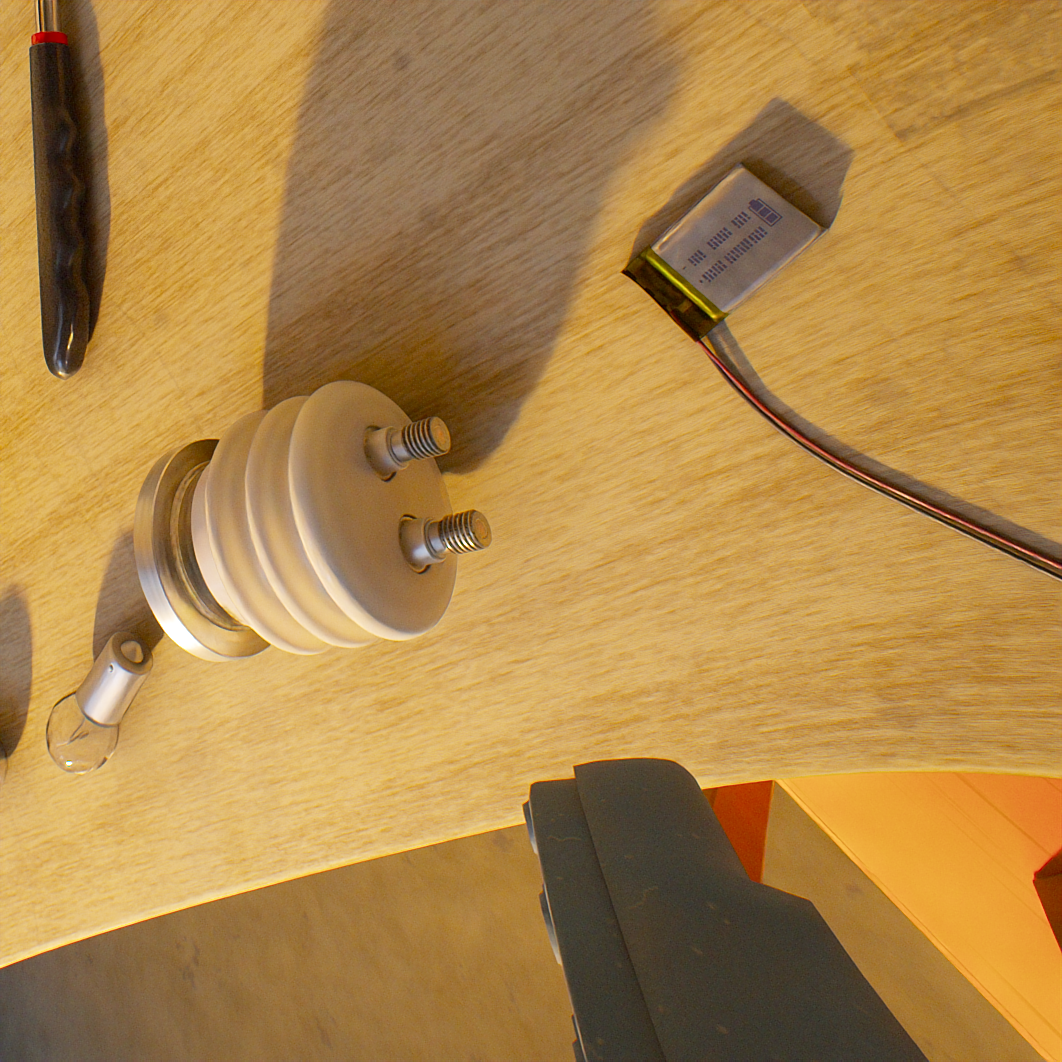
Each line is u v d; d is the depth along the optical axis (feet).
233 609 0.709
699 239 0.634
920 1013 2.591
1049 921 1.803
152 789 0.950
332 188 0.822
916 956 2.577
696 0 0.651
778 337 0.622
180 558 0.734
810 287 0.611
